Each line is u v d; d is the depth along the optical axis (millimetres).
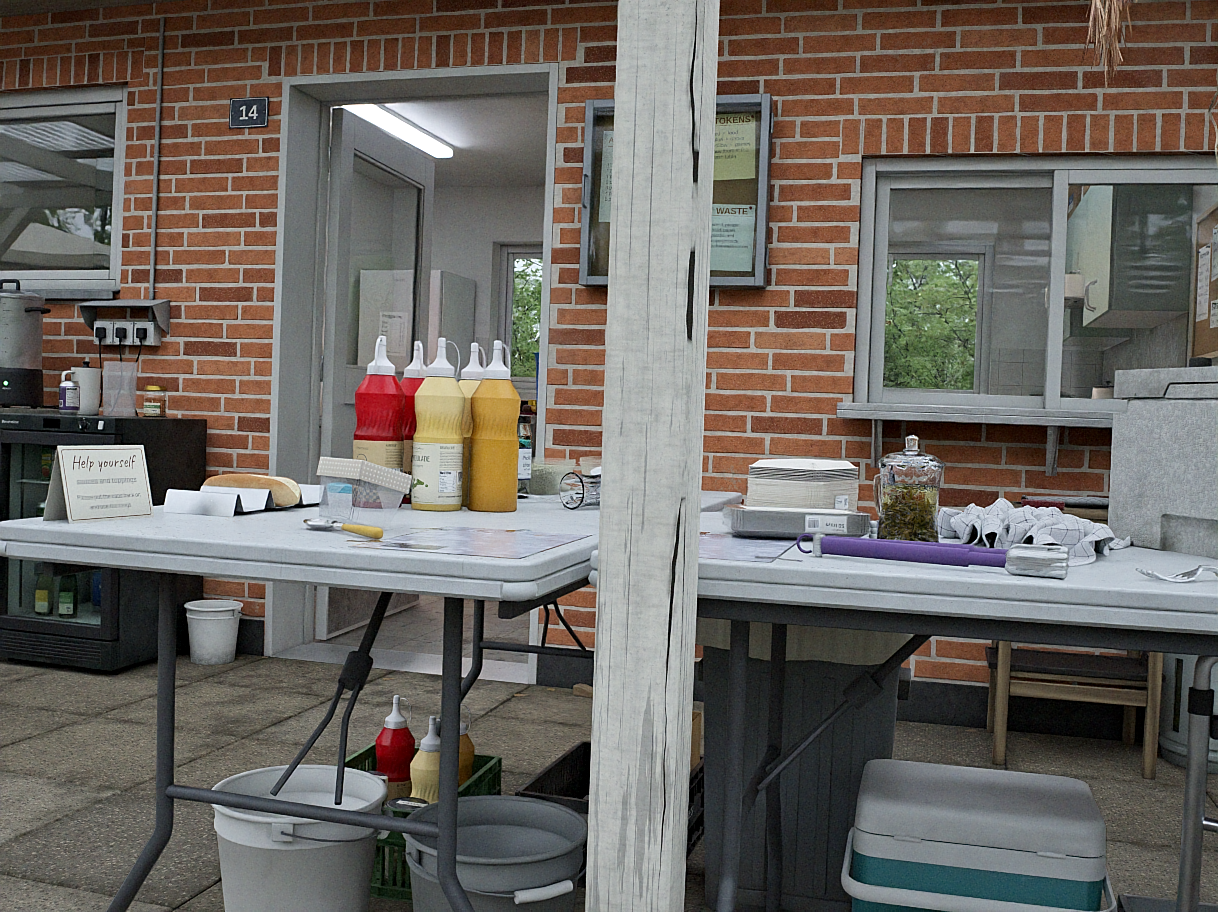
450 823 1502
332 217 4446
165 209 4290
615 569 1277
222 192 4228
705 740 2145
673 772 1267
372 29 4058
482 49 3953
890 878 1761
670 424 1258
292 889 1809
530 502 2206
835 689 2069
